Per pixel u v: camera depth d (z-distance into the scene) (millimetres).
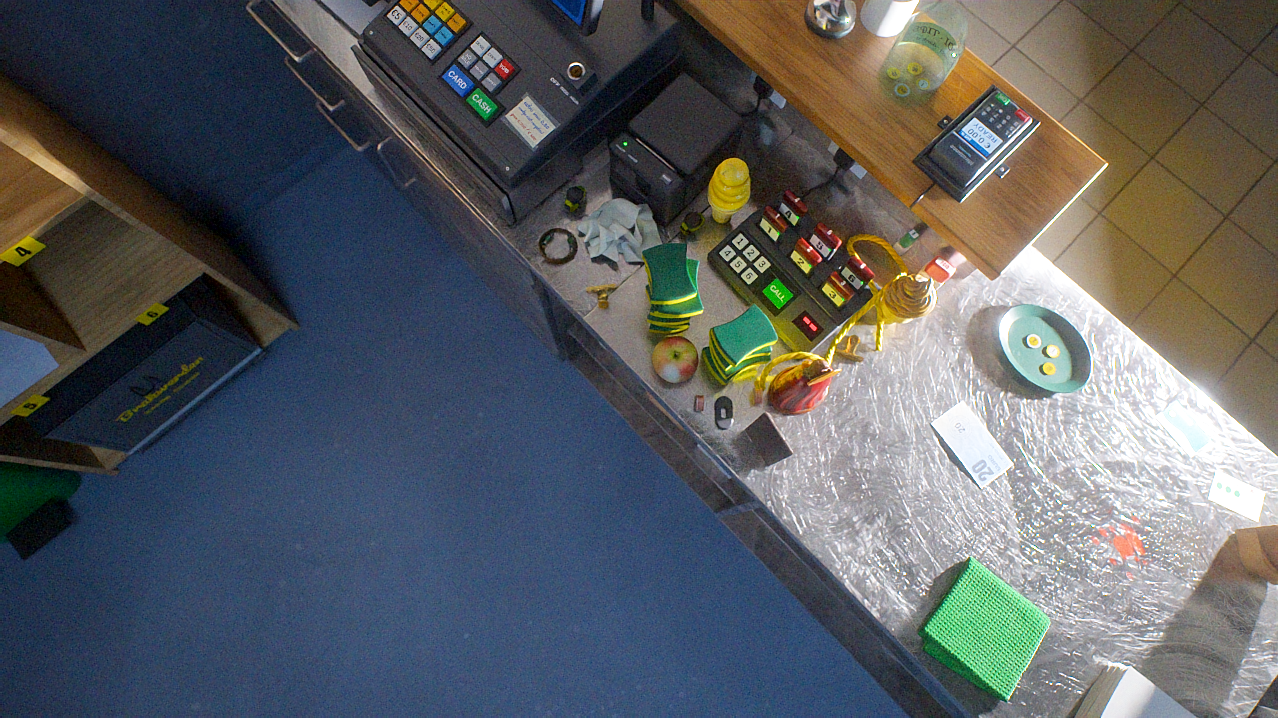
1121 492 1236
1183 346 2289
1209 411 1280
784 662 1998
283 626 1981
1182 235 2395
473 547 2053
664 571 2053
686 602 2032
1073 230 2387
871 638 1912
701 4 1228
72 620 1968
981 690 1144
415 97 1272
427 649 1977
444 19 1253
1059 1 2636
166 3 1611
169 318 1758
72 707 1911
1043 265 1346
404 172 1757
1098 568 1201
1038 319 1312
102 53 1590
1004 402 1272
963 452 1242
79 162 1422
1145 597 1190
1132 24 2619
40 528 1961
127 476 2075
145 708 1916
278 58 1934
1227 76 2571
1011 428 1260
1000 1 2627
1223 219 2416
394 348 2203
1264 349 2295
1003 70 2547
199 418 2126
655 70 1303
